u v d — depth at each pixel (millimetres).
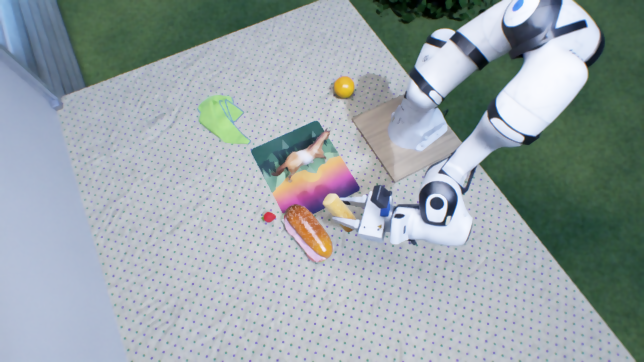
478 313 1041
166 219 1149
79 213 1118
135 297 1052
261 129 1289
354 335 1015
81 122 1295
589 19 631
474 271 1090
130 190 1189
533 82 622
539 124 643
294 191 1189
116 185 1196
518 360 992
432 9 2592
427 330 1022
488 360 992
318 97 1348
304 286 1068
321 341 1008
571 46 628
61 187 1087
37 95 1227
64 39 2453
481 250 1116
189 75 1385
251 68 1402
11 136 960
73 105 1325
